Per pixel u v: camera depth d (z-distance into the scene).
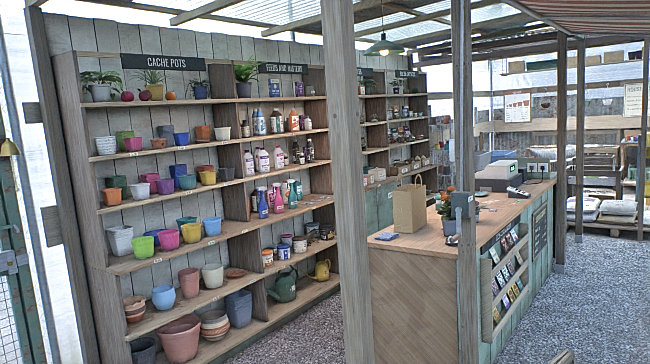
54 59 2.535
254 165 3.766
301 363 3.086
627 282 3.997
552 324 3.369
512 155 8.416
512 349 3.071
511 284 2.903
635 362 2.819
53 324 2.676
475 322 2.274
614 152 7.583
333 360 3.091
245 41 3.735
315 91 4.240
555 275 4.271
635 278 4.077
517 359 2.952
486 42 5.697
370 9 3.756
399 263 2.550
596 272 4.278
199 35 3.369
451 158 2.175
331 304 3.993
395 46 3.027
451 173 6.291
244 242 3.517
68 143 2.604
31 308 2.573
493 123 9.163
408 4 3.712
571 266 4.457
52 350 2.685
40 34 2.481
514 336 3.233
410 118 5.552
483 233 2.644
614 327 3.253
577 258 4.671
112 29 2.842
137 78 2.991
